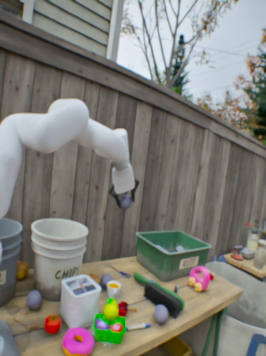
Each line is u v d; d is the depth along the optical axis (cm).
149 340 73.6
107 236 137.3
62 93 107.7
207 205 200.9
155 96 143.0
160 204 162.0
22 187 102.3
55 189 112.8
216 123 189.9
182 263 122.4
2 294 73.3
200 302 102.0
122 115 131.7
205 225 203.3
